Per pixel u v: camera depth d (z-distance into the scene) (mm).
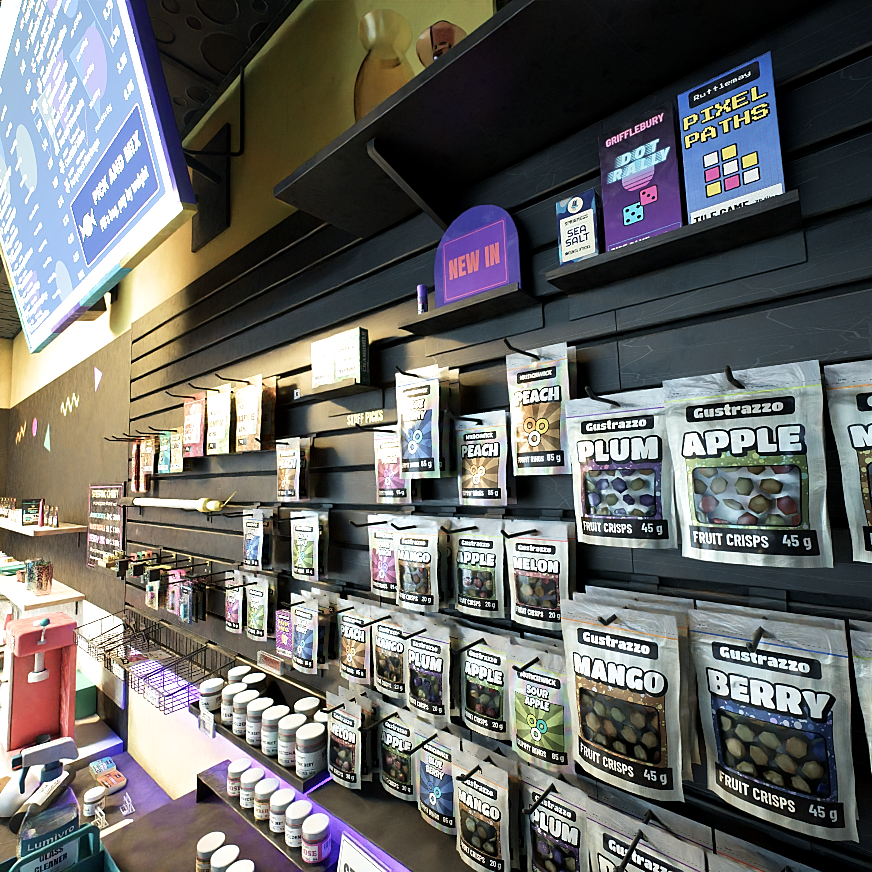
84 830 857
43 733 1719
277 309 1138
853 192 457
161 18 1209
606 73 561
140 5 748
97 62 857
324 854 825
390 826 694
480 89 577
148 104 778
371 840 669
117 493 1874
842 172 463
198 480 1379
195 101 1475
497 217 690
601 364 611
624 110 607
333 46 1072
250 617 1048
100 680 1915
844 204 461
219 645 1260
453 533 629
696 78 553
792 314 483
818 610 459
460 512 769
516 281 665
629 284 589
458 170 731
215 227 1403
